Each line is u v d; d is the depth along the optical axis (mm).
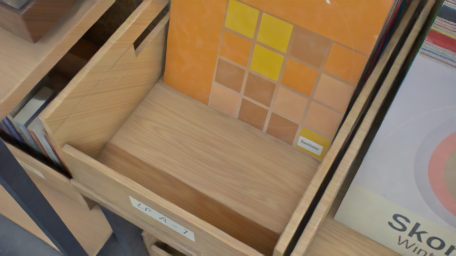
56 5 726
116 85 817
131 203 783
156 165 861
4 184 841
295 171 854
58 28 767
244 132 892
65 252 1139
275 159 866
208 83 888
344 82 752
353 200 769
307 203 625
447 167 660
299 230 692
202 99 917
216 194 834
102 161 865
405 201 723
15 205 1330
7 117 1256
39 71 743
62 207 1327
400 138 671
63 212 1320
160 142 883
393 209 741
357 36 701
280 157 868
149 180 847
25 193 878
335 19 703
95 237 1286
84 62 1362
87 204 1288
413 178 695
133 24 778
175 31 858
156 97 930
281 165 860
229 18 789
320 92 783
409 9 783
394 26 862
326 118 805
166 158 867
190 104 922
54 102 700
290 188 839
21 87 724
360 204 766
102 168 739
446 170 663
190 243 782
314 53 750
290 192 835
